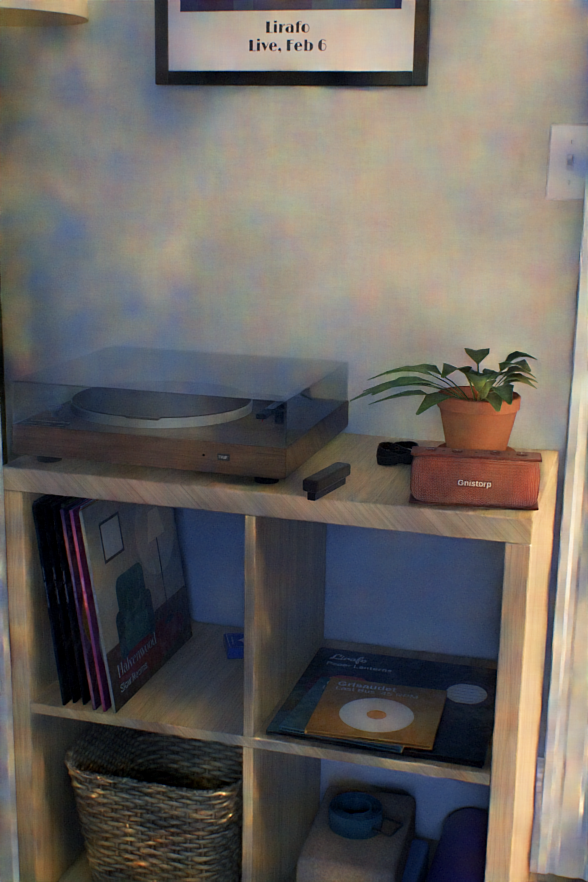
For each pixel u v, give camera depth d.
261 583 1.738
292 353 2.057
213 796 1.836
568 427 1.934
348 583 2.120
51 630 1.829
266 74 1.947
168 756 2.190
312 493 1.635
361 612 2.125
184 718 1.819
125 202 2.082
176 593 2.068
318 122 1.958
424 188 1.933
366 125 1.938
